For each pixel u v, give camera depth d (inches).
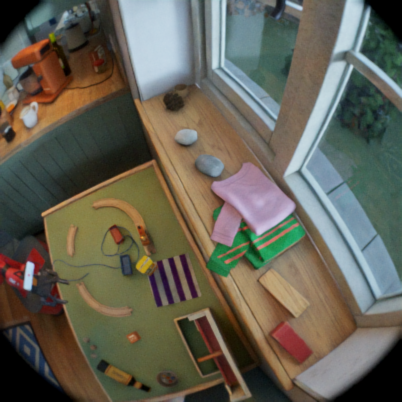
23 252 44.90
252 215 18.62
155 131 25.30
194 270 34.32
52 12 17.46
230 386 17.00
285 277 17.20
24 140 31.49
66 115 33.51
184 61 25.68
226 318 30.42
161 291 32.66
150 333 29.26
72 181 48.84
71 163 44.08
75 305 30.80
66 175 45.92
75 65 43.12
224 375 16.64
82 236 37.10
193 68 27.22
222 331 29.39
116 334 28.85
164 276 33.87
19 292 39.24
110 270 34.24
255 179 20.99
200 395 31.19
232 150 23.48
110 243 36.54
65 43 54.04
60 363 39.23
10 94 36.52
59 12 18.21
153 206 39.77
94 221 38.52
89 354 26.40
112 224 38.23
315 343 13.93
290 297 15.54
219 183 21.38
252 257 17.61
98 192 41.41
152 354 27.42
